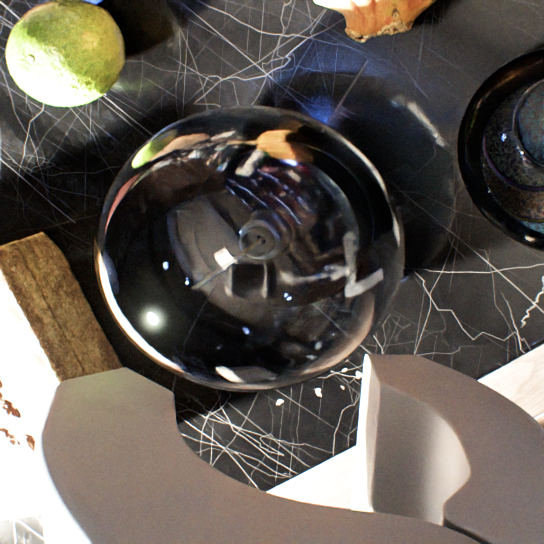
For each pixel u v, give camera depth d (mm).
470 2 353
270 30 387
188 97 412
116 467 145
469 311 396
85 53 375
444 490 165
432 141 377
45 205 461
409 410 177
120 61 393
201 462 147
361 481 210
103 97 428
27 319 422
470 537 131
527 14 346
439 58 365
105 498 136
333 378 431
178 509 134
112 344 474
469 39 358
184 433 475
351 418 435
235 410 458
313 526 131
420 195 387
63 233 462
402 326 410
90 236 457
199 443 474
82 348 450
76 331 451
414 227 393
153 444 153
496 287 388
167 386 469
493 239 381
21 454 452
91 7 385
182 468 145
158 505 135
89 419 167
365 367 211
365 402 209
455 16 357
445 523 134
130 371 196
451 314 399
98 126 434
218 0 391
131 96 422
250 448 463
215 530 130
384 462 189
